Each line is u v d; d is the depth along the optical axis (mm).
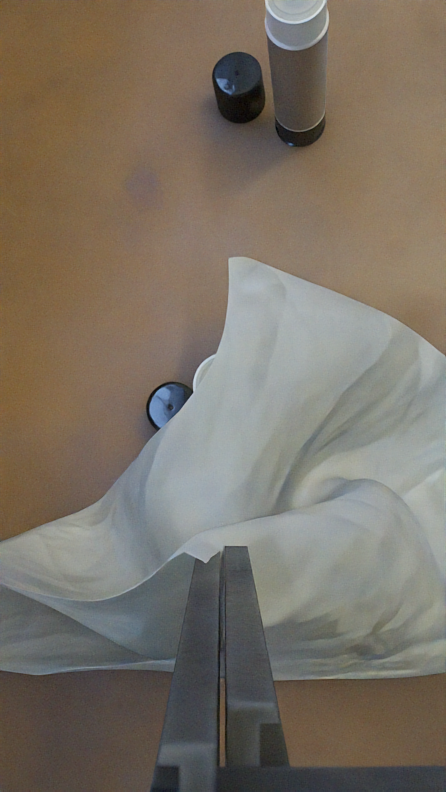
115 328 344
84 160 359
